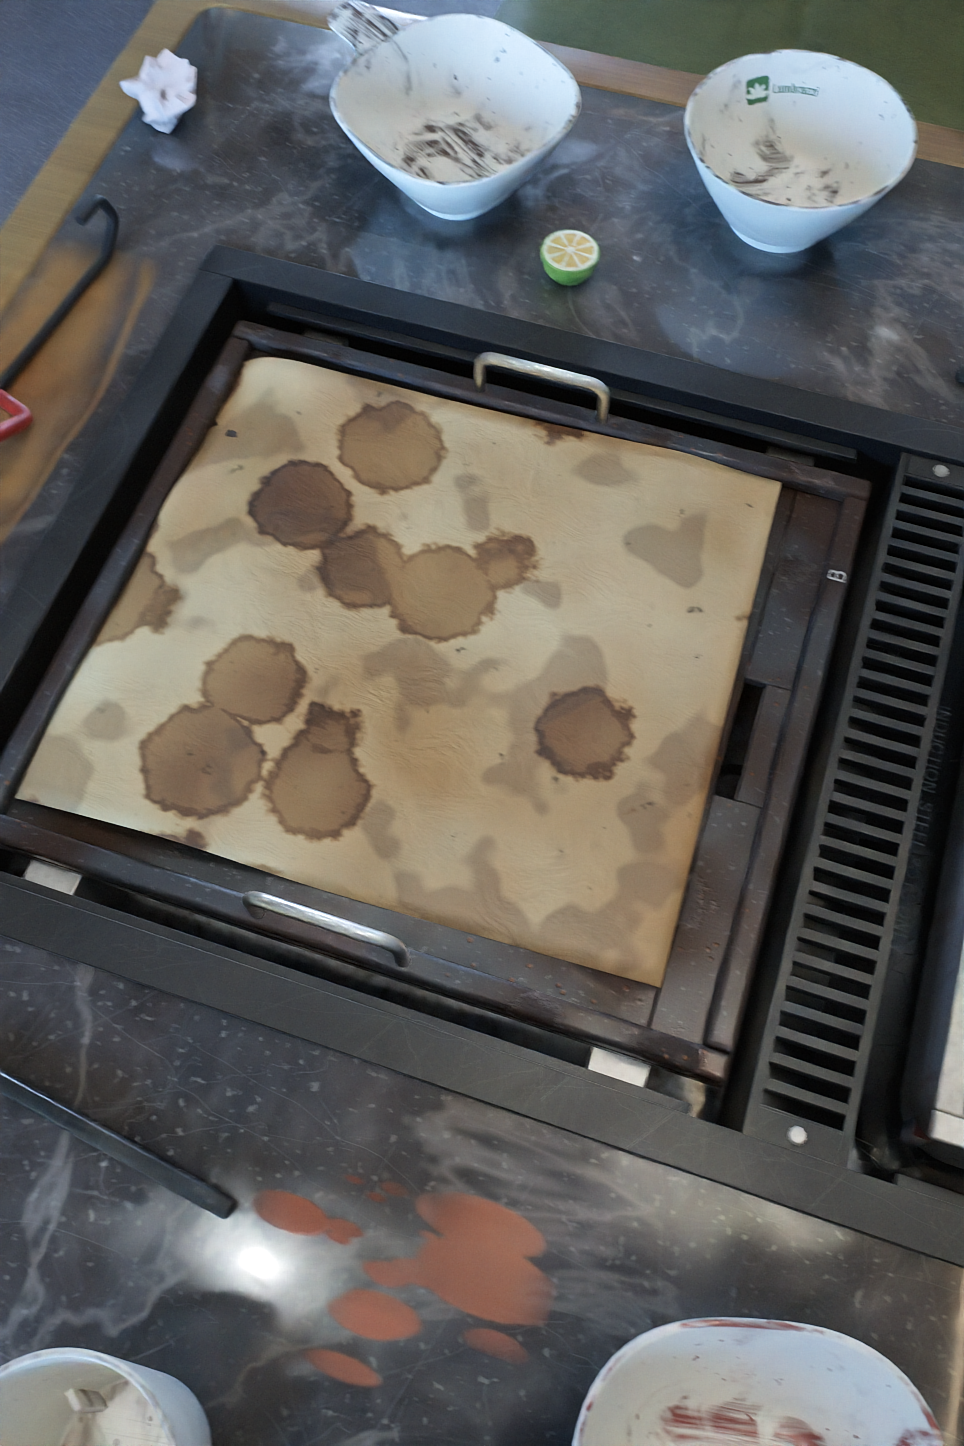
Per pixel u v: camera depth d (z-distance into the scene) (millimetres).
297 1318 429
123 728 531
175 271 639
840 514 579
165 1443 409
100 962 482
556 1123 454
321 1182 448
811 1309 429
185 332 619
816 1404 399
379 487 589
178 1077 465
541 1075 462
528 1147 453
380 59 642
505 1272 434
